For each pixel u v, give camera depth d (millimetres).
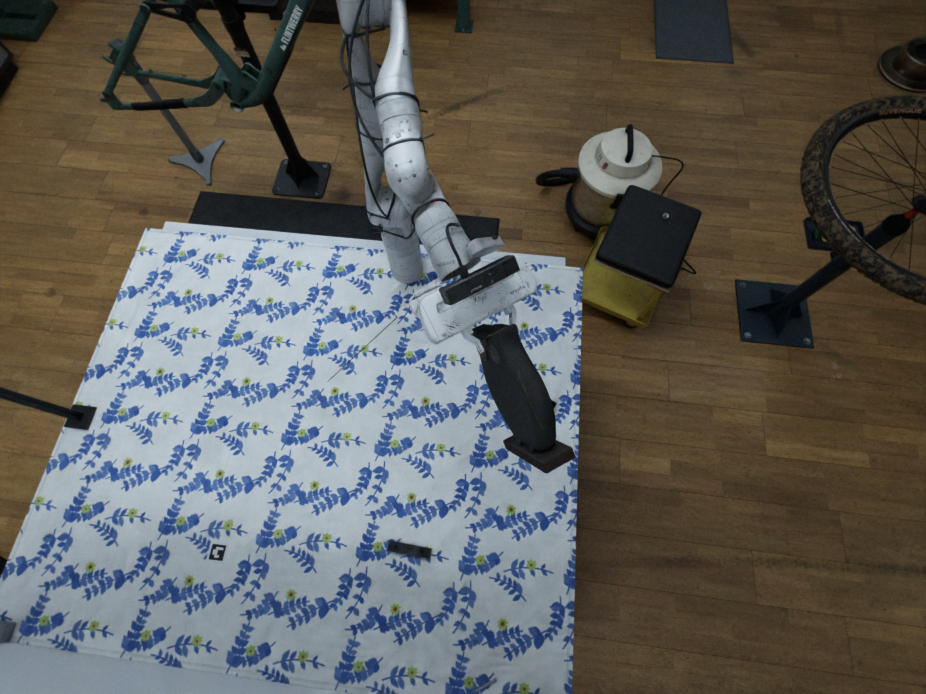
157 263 1418
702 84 2622
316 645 1055
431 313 762
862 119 1472
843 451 1900
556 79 2657
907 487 1846
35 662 970
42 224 2374
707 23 2787
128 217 2379
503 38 2783
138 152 2528
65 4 2970
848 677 1629
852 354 2045
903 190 2343
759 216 2306
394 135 766
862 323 2095
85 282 2249
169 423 1242
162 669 1021
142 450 1218
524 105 2593
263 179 2447
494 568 1103
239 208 2379
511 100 2608
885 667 1637
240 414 1247
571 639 1049
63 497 1180
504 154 2474
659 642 1677
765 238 2261
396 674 1032
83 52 2812
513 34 2793
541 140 2502
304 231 2322
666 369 2037
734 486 1860
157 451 1217
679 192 2366
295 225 2336
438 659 1041
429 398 1252
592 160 1979
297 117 2595
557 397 1246
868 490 1845
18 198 2435
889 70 2590
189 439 1226
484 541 1124
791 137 2476
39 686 860
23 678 885
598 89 2624
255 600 1089
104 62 2778
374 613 1075
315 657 1047
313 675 1035
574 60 2707
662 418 1962
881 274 1279
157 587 1103
